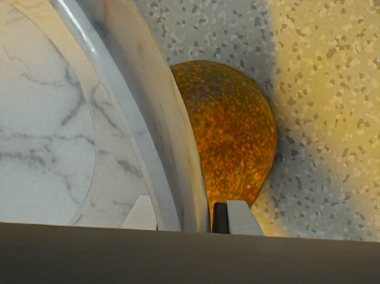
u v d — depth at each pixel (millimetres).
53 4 91
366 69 362
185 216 98
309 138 382
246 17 388
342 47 366
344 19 363
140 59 98
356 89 366
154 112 96
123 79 92
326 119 376
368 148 368
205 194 112
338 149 376
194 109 332
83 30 91
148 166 95
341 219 381
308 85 378
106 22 94
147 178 95
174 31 410
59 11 91
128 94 93
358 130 369
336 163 378
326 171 381
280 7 378
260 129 343
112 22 96
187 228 98
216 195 338
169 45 413
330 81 372
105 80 93
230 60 396
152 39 110
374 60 360
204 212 109
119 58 93
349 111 370
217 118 333
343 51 366
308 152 384
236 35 392
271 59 385
